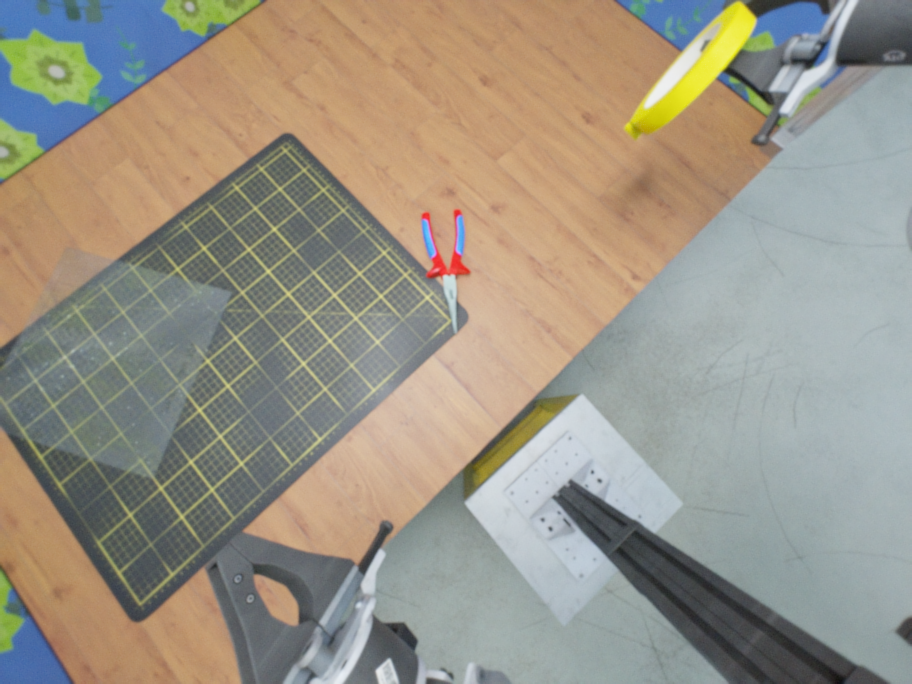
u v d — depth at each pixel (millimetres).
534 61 627
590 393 1297
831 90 498
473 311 539
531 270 551
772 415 1278
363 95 615
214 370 521
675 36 618
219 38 641
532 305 541
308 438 501
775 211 1433
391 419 509
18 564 475
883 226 1418
